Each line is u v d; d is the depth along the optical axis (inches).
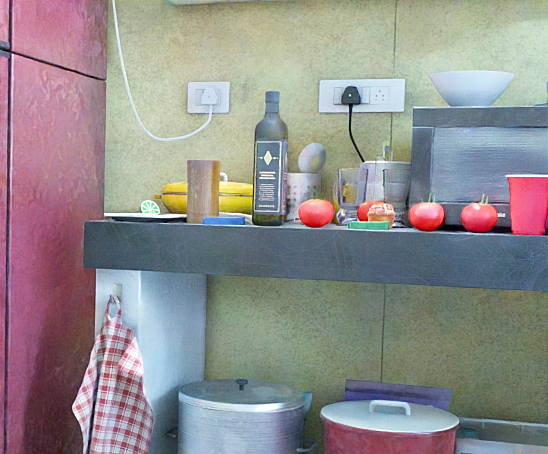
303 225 88.49
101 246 85.71
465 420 95.98
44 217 91.72
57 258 94.77
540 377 94.65
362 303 99.97
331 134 99.99
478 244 75.14
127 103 107.25
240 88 102.90
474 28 94.76
